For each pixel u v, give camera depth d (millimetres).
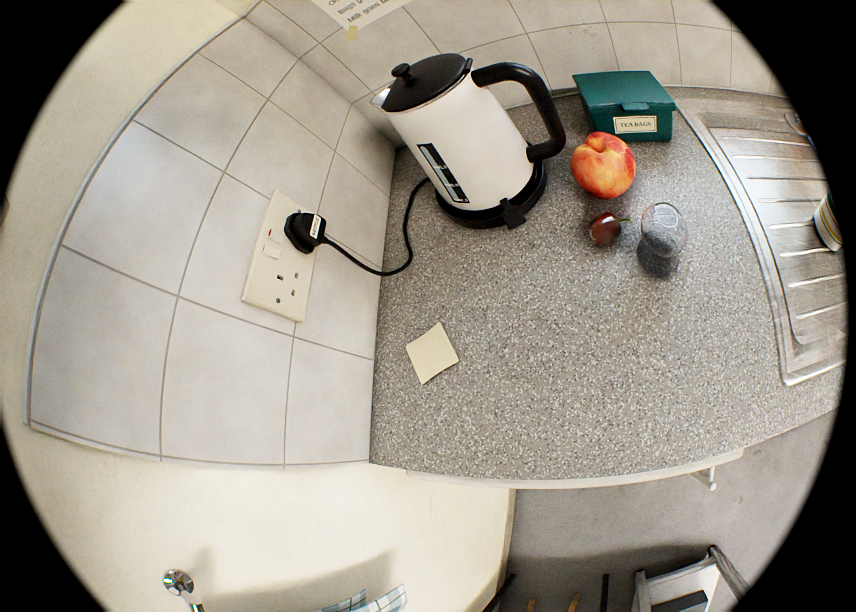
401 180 568
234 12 229
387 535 435
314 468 349
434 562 537
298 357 353
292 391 337
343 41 347
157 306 208
